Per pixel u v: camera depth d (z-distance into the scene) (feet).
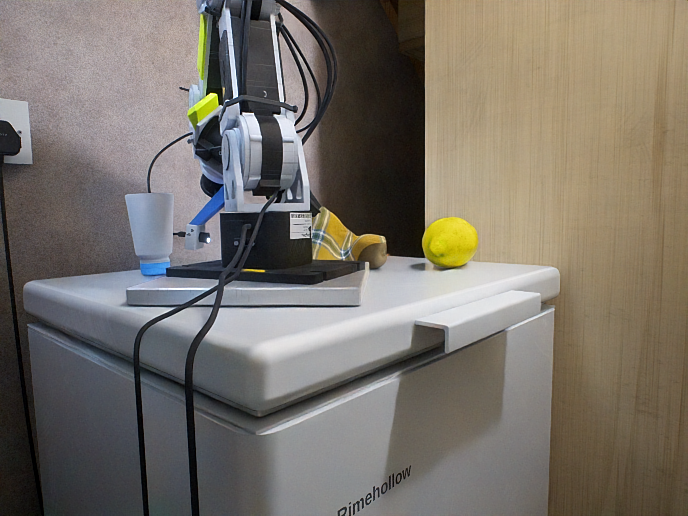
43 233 2.456
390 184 4.509
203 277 1.648
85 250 2.607
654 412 2.132
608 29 2.119
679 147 1.987
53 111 2.455
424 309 1.469
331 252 2.265
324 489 1.201
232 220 1.670
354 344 1.231
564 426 2.400
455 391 1.650
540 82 2.331
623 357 2.196
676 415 2.077
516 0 2.372
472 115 2.579
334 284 1.478
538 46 2.323
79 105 2.542
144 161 2.812
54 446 1.974
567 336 2.352
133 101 2.745
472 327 1.447
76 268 2.579
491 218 2.559
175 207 2.970
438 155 2.736
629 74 2.082
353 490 1.284
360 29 4.085
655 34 2.007
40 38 2.394
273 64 1.811
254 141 1.631
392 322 1.350
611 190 2.169
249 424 1.087
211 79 2.230
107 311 1.510
